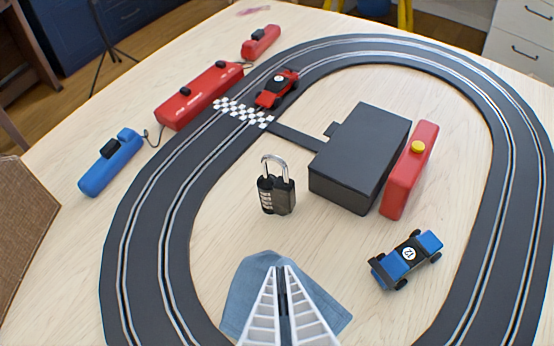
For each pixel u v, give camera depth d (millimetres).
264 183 379
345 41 664
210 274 375
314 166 398
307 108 543
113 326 333
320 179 401
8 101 1695
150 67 687
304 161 471
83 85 1729
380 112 449
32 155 548
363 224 398
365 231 391
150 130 548
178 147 502
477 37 1703
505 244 346
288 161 474
